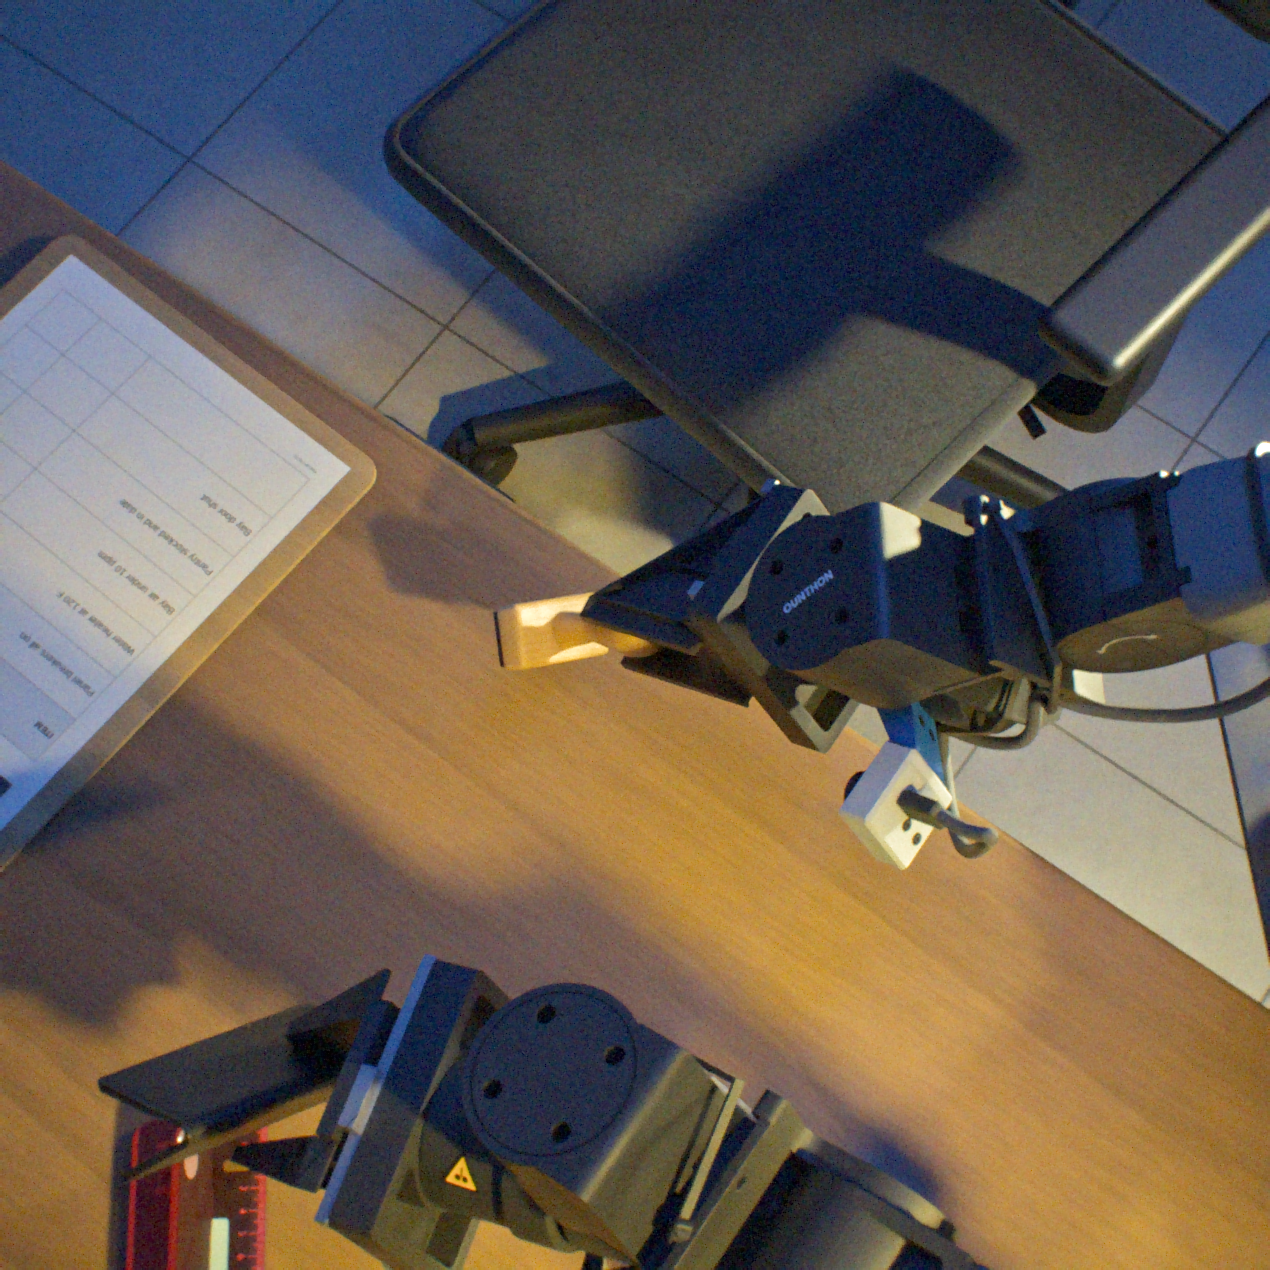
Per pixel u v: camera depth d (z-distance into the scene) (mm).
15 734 1081
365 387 1999
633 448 1978
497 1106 677
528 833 1068
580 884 1059
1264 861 1028
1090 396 1556
